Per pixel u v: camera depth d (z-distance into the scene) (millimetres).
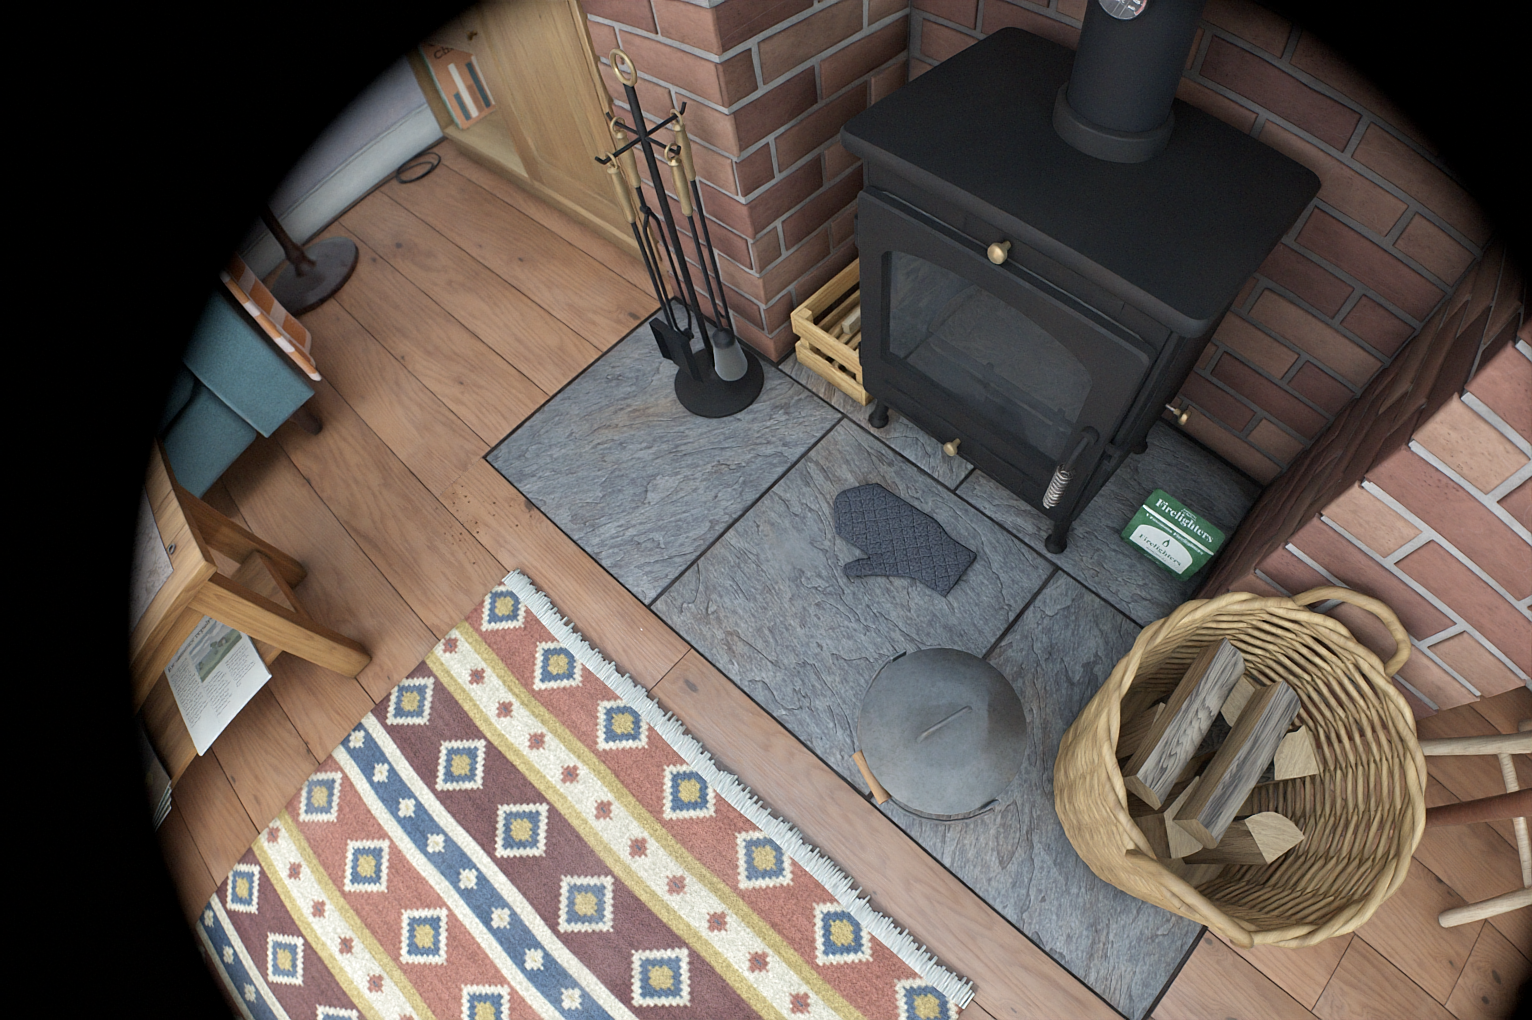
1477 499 557
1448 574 637
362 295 1455
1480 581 612
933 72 772
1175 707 799
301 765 1069
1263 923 711
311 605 1174
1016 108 744
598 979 958
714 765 1074
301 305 1428
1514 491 518
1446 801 1041
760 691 1117
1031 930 988
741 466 1266
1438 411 525
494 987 950
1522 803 650
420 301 1437
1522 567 560
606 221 1371
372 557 1206
